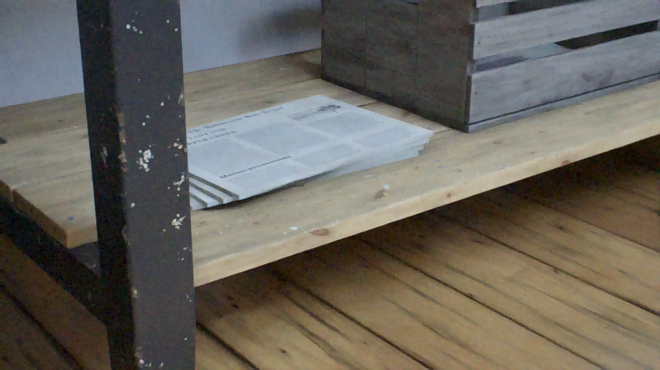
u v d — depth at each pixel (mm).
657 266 1336
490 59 1360
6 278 1292
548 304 1237
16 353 1124
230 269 909
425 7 1232
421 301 1241
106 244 849
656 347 1144
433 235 1422
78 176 1084
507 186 1597
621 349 1140
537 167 1148
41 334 1162
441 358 1119
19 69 1382
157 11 765
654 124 1273
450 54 1216
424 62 1257
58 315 1204
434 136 1213
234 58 1600
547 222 1467
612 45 1351
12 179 1074
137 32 760
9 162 1122
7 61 1368
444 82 1236
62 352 1126
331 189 1054
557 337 1164
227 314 1208
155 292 845
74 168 1106
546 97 1296
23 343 1144
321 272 1313
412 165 1121
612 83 1377
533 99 1281
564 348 1146
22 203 1035
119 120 775
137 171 798
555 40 1272
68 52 1420
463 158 1143
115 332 879
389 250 1376
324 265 1332
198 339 1155
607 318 1205
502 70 1226
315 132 1163
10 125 1241
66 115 1280
